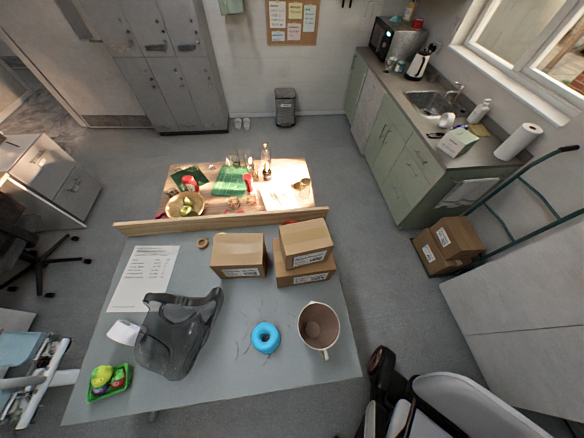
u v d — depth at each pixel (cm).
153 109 251.0
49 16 195.8
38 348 112.6
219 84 262.3
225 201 138.1
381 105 219.6
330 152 281.5
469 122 172.4
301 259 75.5
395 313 171.8
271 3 218.8
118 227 96.2
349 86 295.3
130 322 83.2
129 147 272.0
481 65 174.0
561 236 98.3
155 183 239.6
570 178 125.8
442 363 153.9
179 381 73.6
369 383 145.8
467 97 184.9
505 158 146.2
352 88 285.8
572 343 97.5
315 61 269.2
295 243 72.0
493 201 170.9
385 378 126.9
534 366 113.2
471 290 146.9
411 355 155.9
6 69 302.0
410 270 192.9
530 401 116.5
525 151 145.4
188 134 290.2
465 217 171.7
